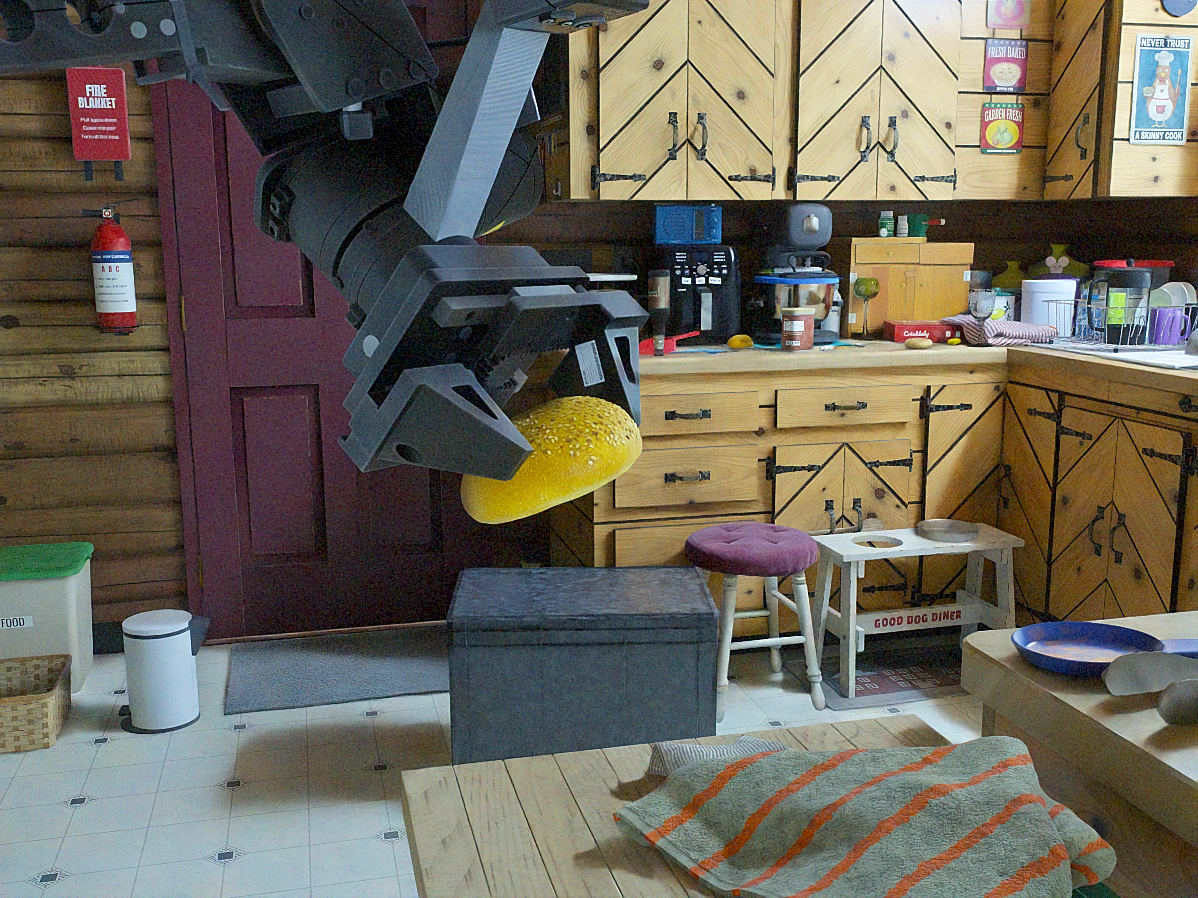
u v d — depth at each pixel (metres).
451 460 0.441
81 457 3.526
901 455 3.458
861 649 3.217
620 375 0.504
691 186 3.419
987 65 3.589
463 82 0.453
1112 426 3.046
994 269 4.132
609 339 0.505
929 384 3.465
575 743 2.672
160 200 3.425
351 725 3.090
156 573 3.628
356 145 0.501
